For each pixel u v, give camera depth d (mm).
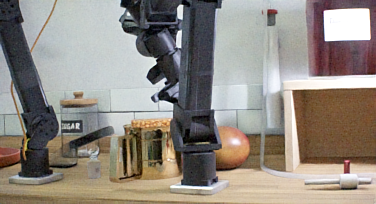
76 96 1607
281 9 1515
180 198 983
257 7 1535
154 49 1218
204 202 949
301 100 1375
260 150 1526
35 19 1750
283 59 1519
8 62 1179
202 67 1018
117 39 1666
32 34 1755
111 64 1675
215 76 1579
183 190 1023
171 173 1199
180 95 1052
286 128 1224
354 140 1402
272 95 1459
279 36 1520
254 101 1541
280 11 1516
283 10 1514
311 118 1433
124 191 1065
